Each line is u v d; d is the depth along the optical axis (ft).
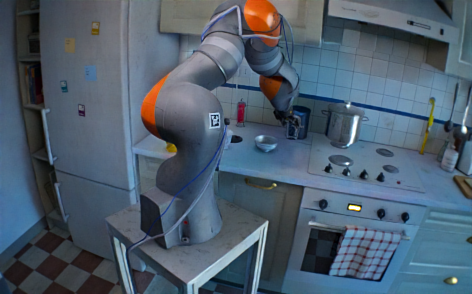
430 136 5.563
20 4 4.928
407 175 4.681
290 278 5.256
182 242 2.961
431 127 5.492
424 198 4.087
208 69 2.872
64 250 6.546
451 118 5.111
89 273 6.051
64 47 4.584
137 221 3.241
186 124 2.554
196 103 2.555
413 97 5.397
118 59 4.408
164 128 2.635
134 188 5.549
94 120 4.959
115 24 4.201
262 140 5.441
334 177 4.546
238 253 3.120
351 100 5.787
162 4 4.954
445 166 4.940
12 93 5.561
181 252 2.881
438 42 4.402
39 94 5.814
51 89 4.990
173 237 2.920
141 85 5.104
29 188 6.495
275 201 4.886
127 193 5.366
